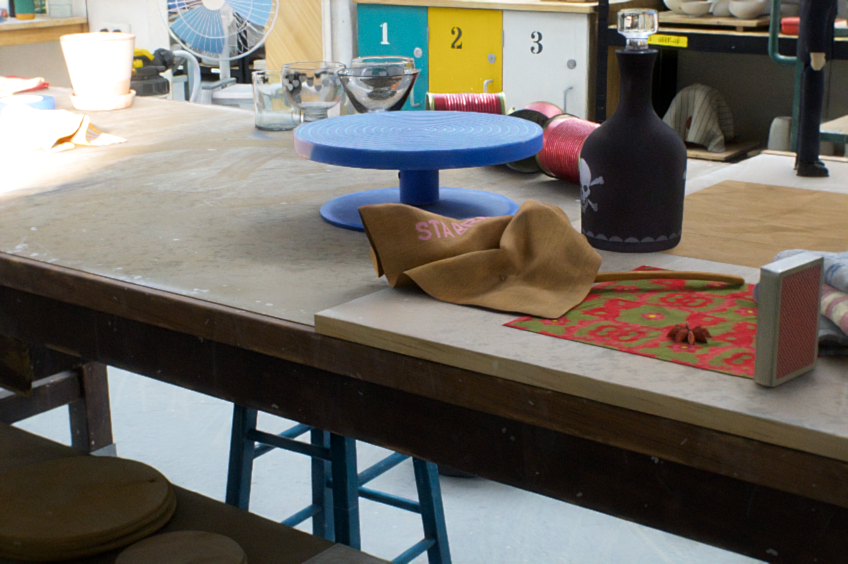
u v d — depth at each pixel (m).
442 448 1.147
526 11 4.079
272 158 1.999
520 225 1.271
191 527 2.045
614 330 1.115
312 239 1.510
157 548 1.910
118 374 3.785
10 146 2.071
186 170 1.915
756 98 4.187
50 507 2.015
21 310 1.488
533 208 1.275
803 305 0.988
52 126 2.072
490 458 1.116
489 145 1.495
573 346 1.079
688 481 1.002
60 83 6.303
